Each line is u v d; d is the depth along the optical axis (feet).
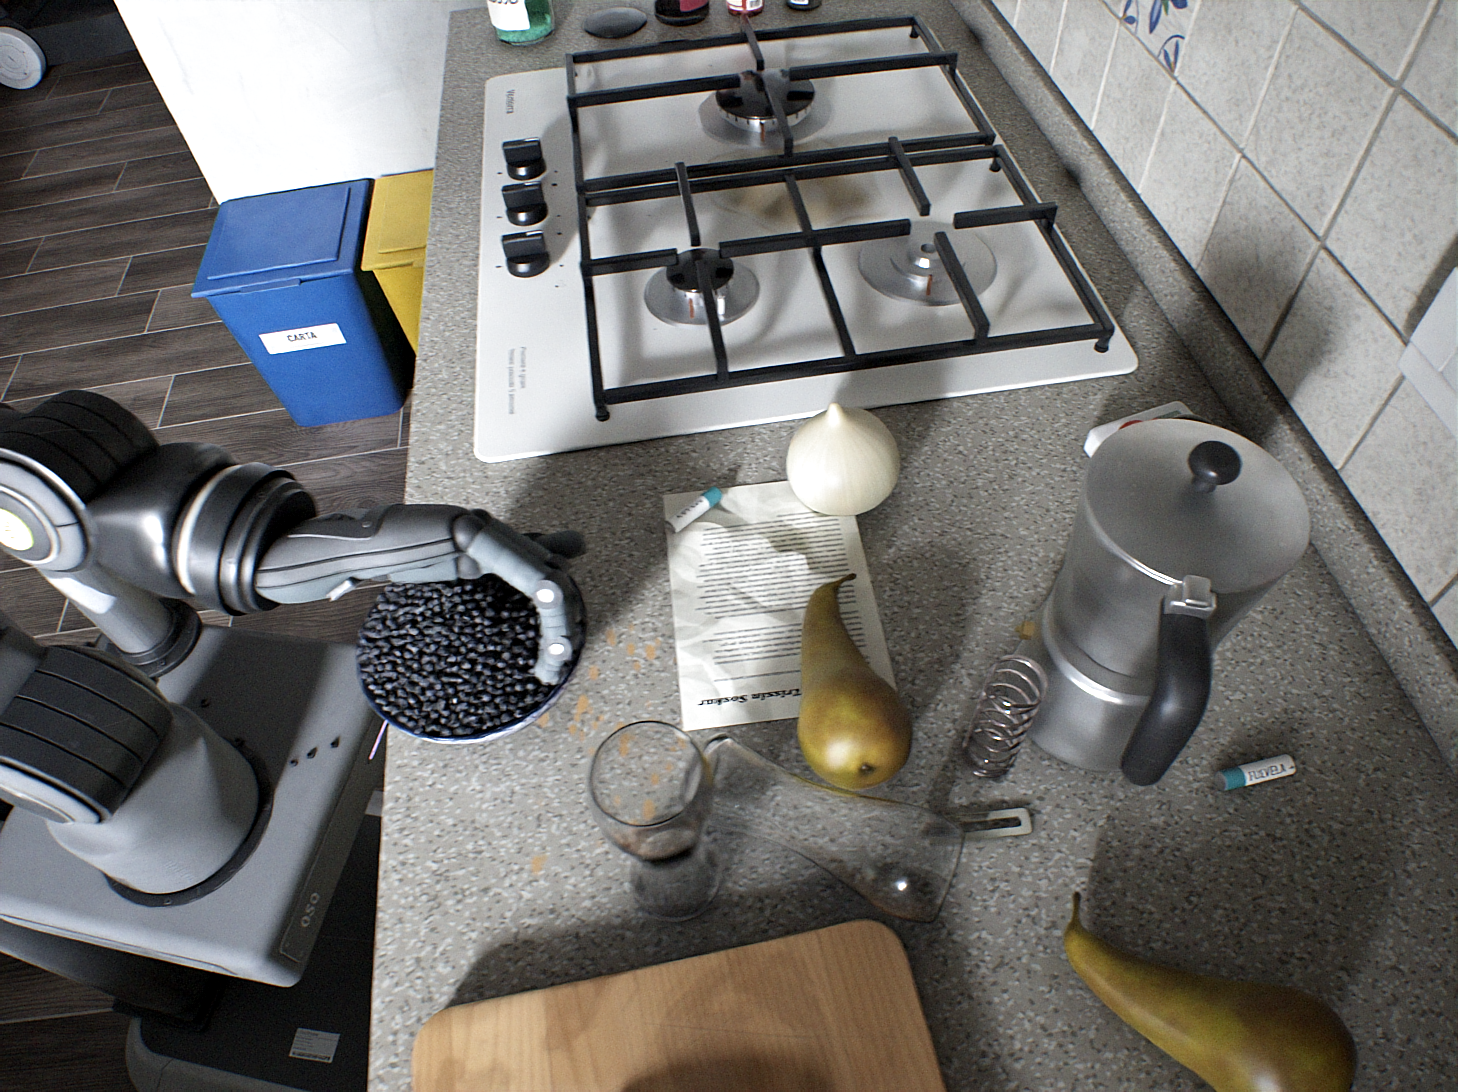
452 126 3.167
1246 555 1.238
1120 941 1.519
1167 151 2.319
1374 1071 1.377
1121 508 1.296
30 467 1.189
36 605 5.729
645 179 2.755
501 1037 1.425
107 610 2.597
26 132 9.467
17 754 1.891
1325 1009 1.278
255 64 5.444
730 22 3.530
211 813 2.317
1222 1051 1.282
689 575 1.996
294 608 5.620
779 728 1.780
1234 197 2.086
